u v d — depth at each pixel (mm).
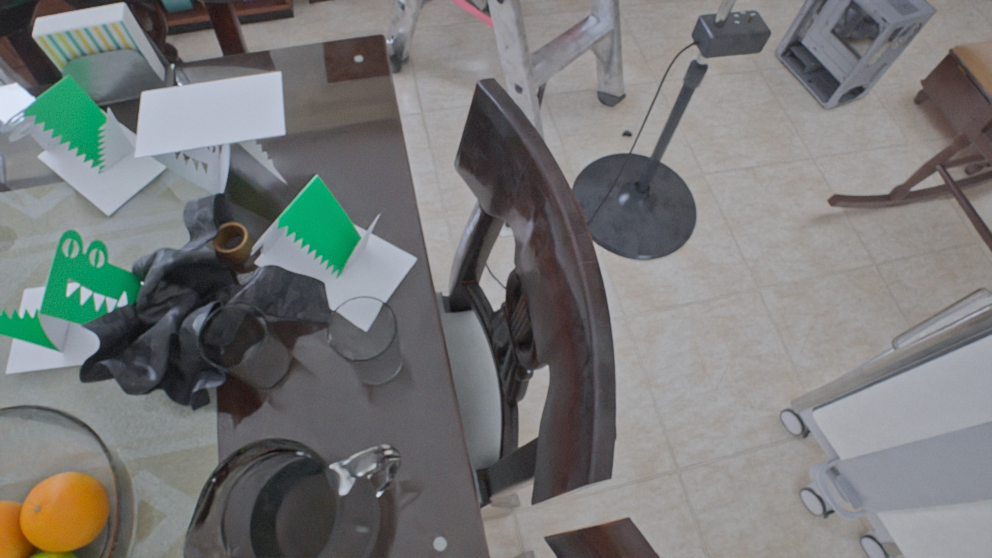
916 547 967
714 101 1893
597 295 513
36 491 491
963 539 862
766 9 2147
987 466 763
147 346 565
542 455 571
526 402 1389
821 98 1913
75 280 575
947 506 872
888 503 980
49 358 624
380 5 2039
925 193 1713
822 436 1261
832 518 1289
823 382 1446
